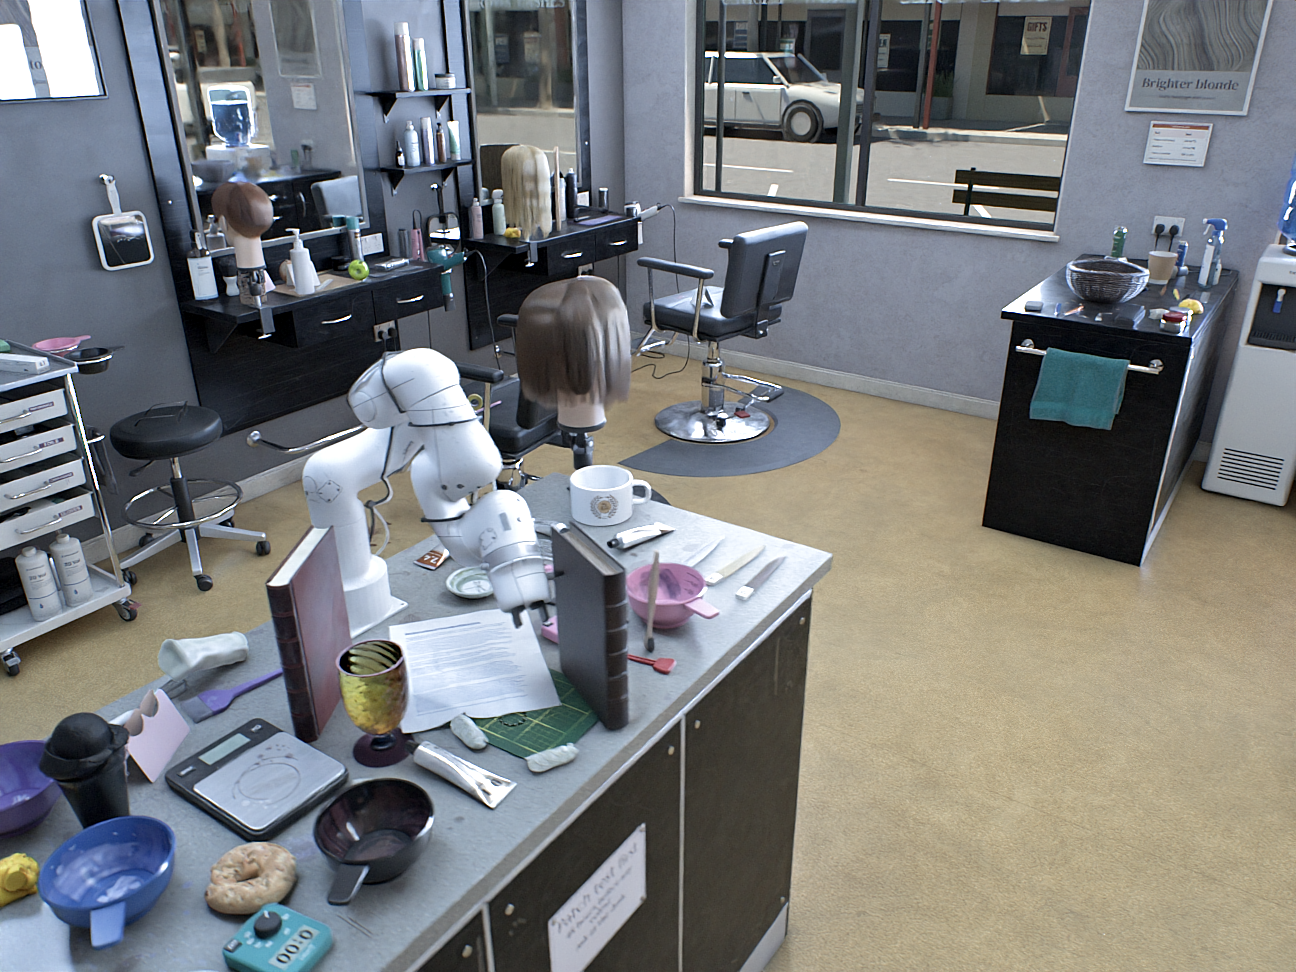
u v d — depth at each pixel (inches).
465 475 51.05
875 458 175.67
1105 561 141.73
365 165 163.10
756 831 70.73
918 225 187.77
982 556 143.06
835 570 139.34
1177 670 117.66
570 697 54.89
